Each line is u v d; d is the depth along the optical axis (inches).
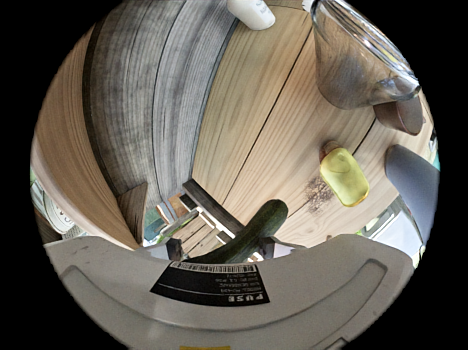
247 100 9.62
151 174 12.58
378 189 5.01
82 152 2.60
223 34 6.33
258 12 2.85
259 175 12.21
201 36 5.44
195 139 15.51
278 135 9.46
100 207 3.41
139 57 3.68
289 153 9.51
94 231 2.02
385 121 2.70
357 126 5.15
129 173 9.54
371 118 4.04
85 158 2.96
